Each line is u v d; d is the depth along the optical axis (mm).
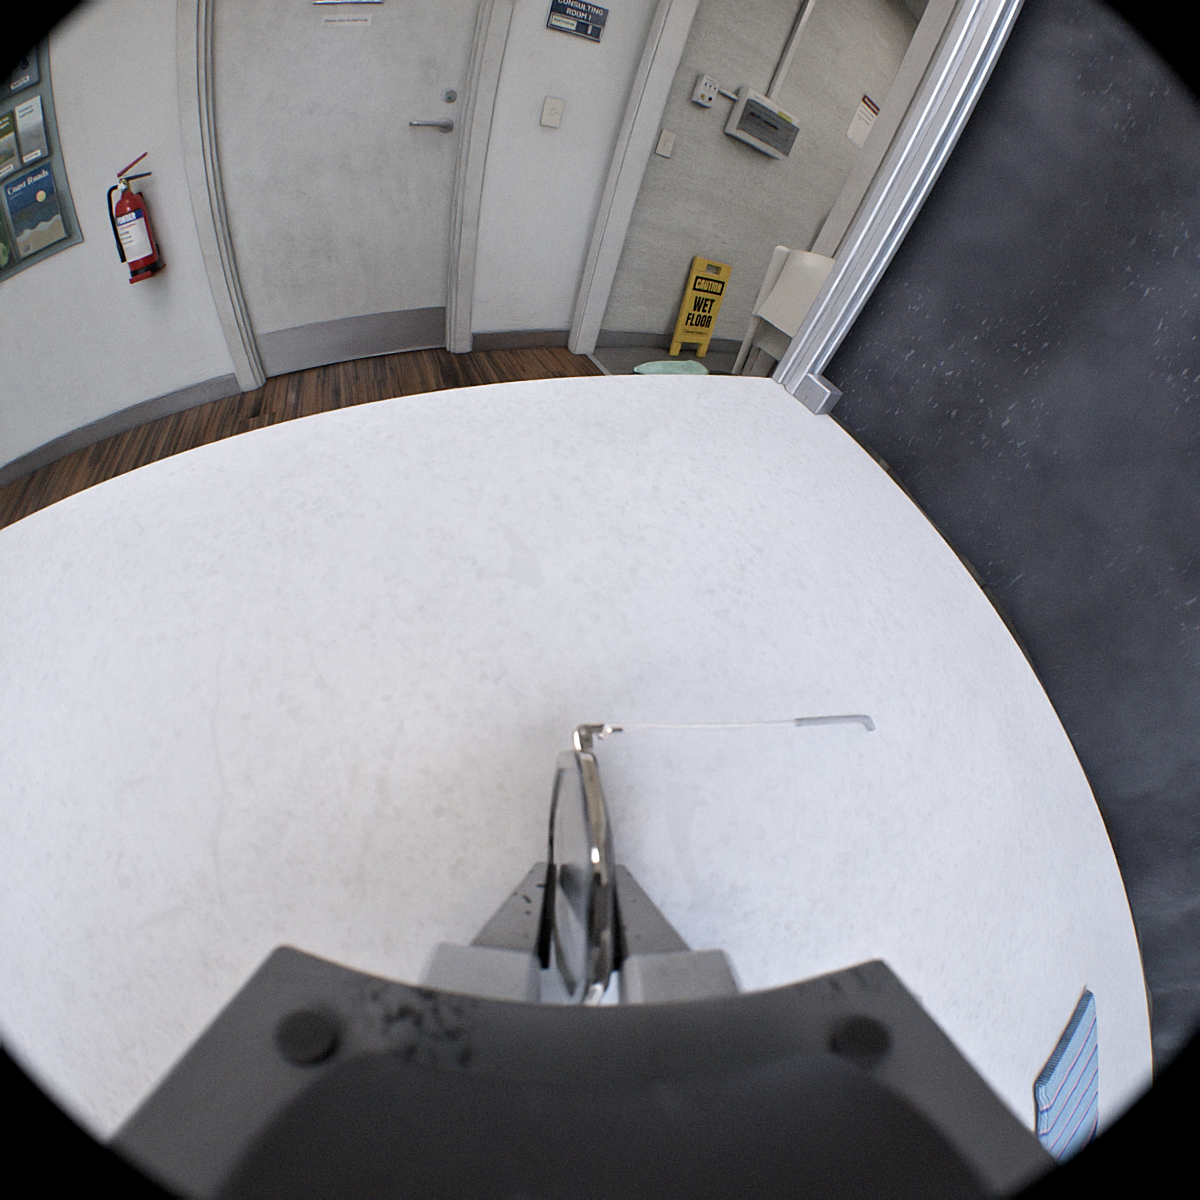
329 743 99
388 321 1407
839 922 93
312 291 1128
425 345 1592
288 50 366
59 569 87
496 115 841
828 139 1182
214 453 146
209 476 138
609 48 703
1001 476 207
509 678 126
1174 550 96
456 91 737
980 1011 61
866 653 167
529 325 1702
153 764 73
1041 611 199
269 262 940
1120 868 138
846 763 132
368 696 110
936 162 136
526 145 979
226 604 111
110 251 490
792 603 173
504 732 115
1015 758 148
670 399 254
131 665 86
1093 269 93
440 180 1011
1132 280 72
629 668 138
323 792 90
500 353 1714
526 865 94
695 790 117
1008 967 73
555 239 1376
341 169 810
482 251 1298
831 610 177
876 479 274
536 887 64
